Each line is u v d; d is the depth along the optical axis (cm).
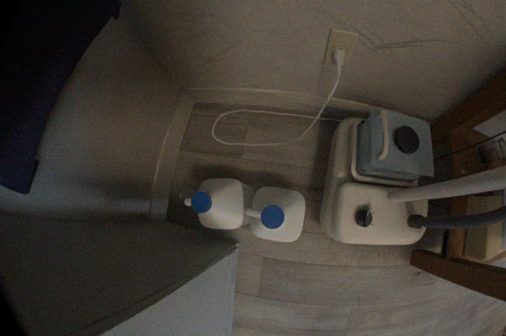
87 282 9.4
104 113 30.0
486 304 45.5
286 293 57.6
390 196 40.5
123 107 36.8
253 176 67.7
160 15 28.2
